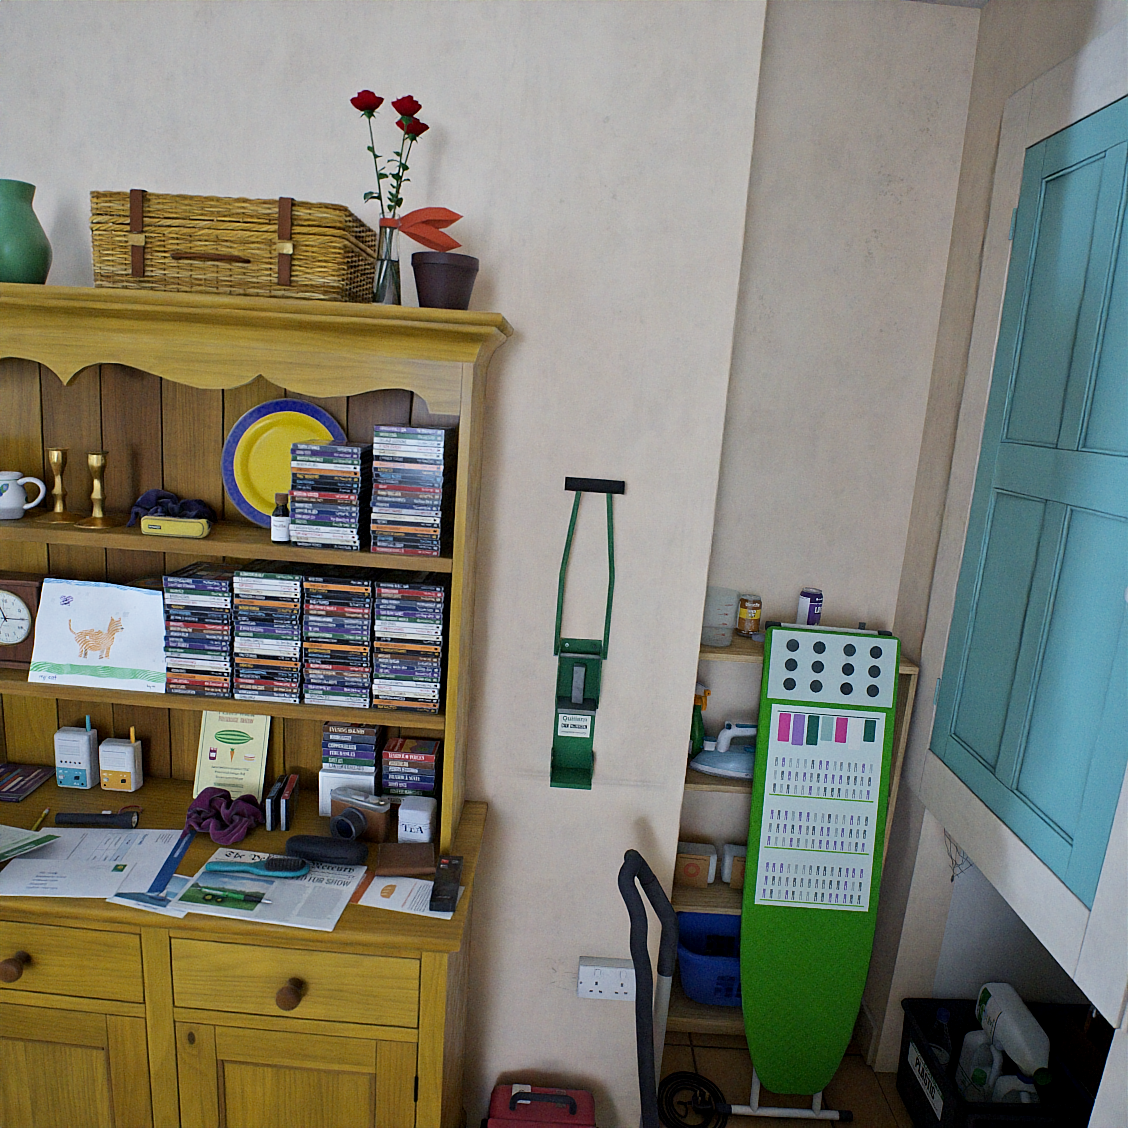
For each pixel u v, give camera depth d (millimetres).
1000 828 1738
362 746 1667
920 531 2306
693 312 1638
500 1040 1982
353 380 1403
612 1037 1976
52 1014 1412
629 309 1639
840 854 2099
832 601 2438
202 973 1389
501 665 1790
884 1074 2301
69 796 1687
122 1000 1408
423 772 1695
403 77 1559
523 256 1622
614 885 1892
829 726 2105
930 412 2293
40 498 1543
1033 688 1670
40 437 1651
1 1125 1475
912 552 2350
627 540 1731
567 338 1652
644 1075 1629
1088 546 1536
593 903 1903
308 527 1462
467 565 1526
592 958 1923
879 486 2368
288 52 1552
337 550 1470
